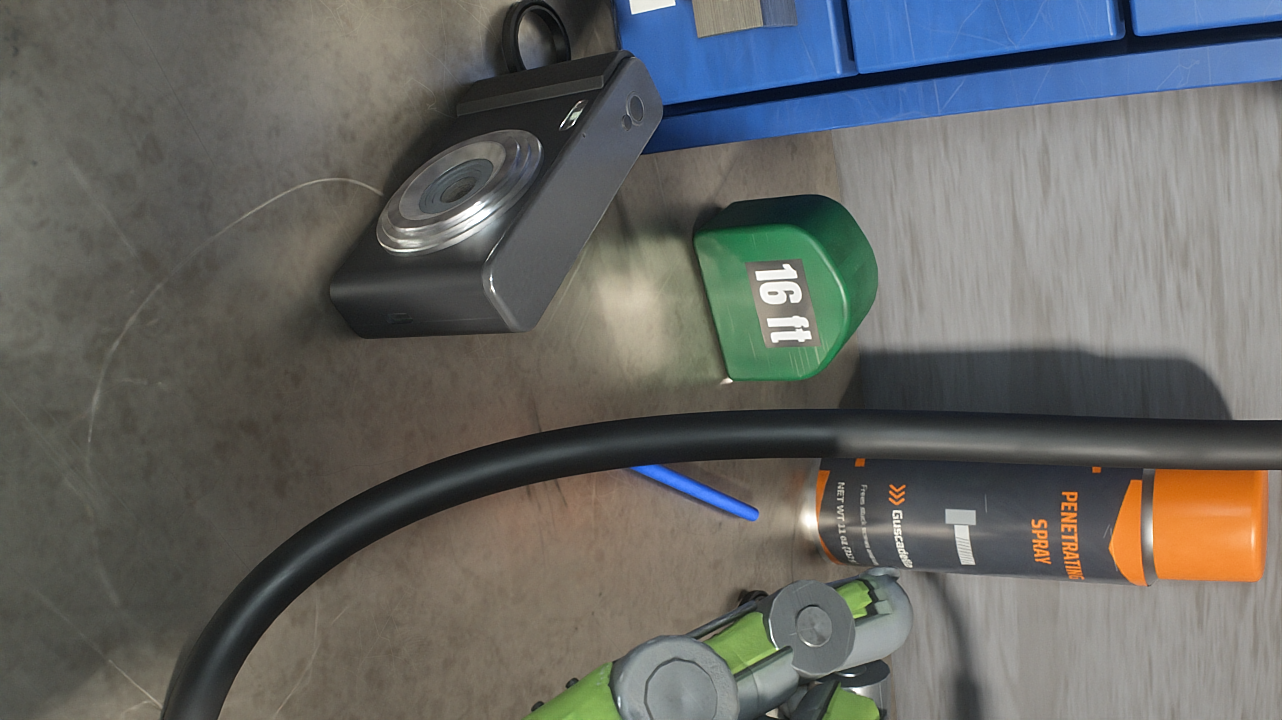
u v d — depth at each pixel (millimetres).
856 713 211
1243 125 454
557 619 365
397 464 306
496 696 339
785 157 507
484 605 335
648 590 410
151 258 243
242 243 264
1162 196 480
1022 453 253
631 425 268
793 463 510
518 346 350
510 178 273
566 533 369
